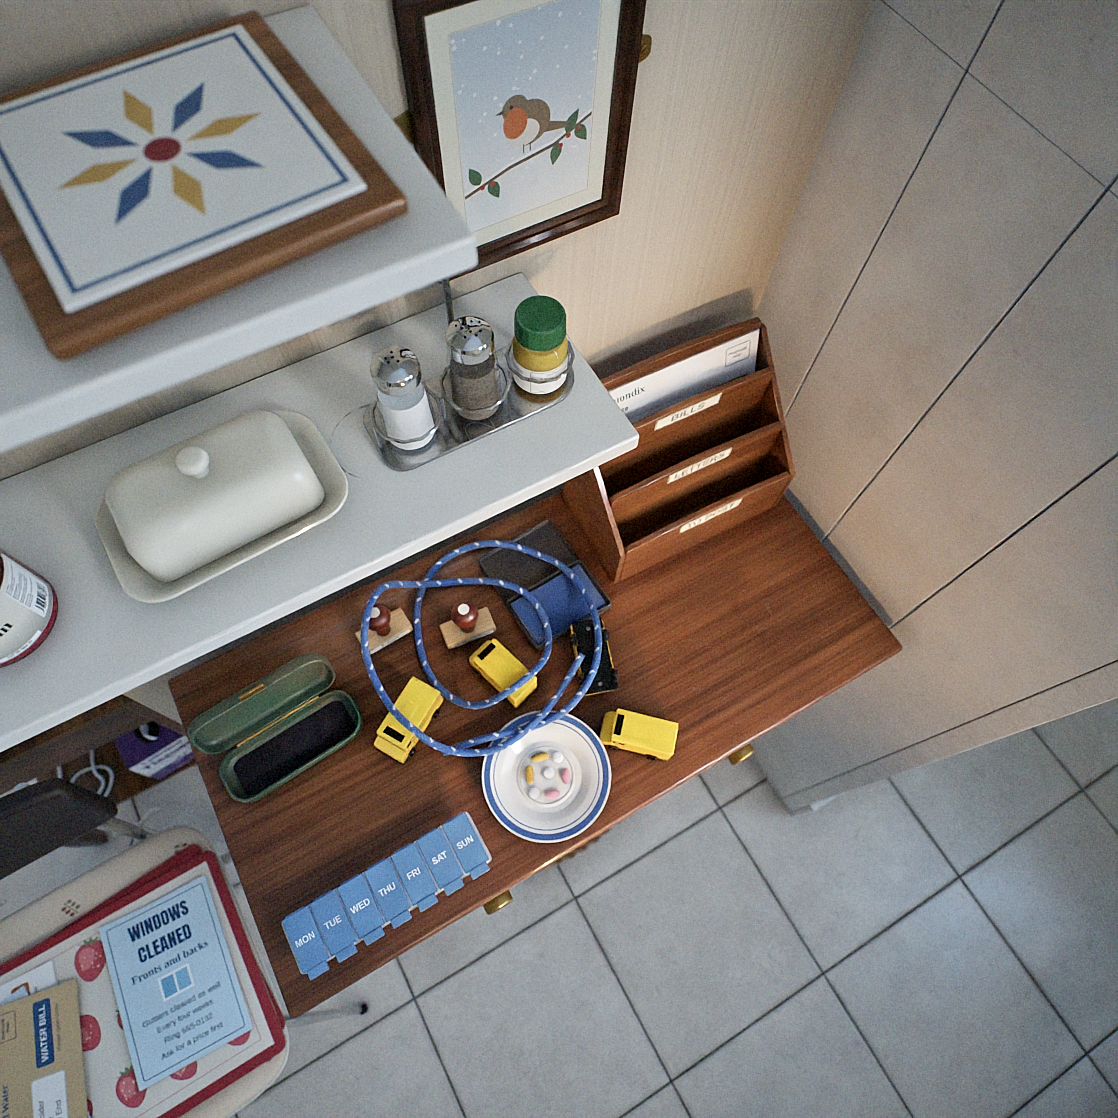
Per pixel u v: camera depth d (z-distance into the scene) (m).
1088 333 0.572
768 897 1.522
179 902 1.049
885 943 1.493
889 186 0.671
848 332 0.798
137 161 0.323
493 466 0.570
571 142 0.563
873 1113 1.377
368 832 0.821
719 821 1.580
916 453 0.789
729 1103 1.377
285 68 0.355
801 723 1.339
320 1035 1.405
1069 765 1.647
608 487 0.913
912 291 0.700
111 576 0.525
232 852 0.810
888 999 1.453
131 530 0.483
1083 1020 1.447
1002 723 0.860
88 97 0.339
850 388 0.835
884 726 1.092
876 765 1.165
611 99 0.548
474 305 0.634
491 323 0.627
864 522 0.920
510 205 0.583
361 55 0.438
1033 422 0.648
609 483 0.905
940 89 0.589
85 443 0.569
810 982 1.463
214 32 0.364
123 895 1.057
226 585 0.524
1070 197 0.539
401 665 0.900
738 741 0.873
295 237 0.311
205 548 0.509
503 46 0.474
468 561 0.958
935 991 1.461
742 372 0.885
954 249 0.641
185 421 0.579
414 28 0.428
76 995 0.995
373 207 0.319
